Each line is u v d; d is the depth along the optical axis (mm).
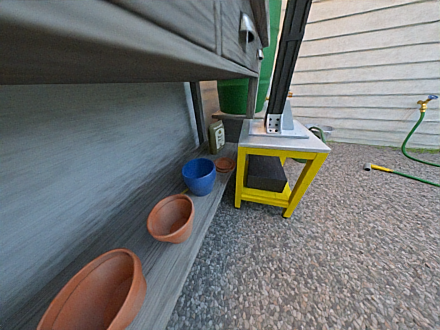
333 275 455
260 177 588
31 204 371
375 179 861
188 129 1078
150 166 762
